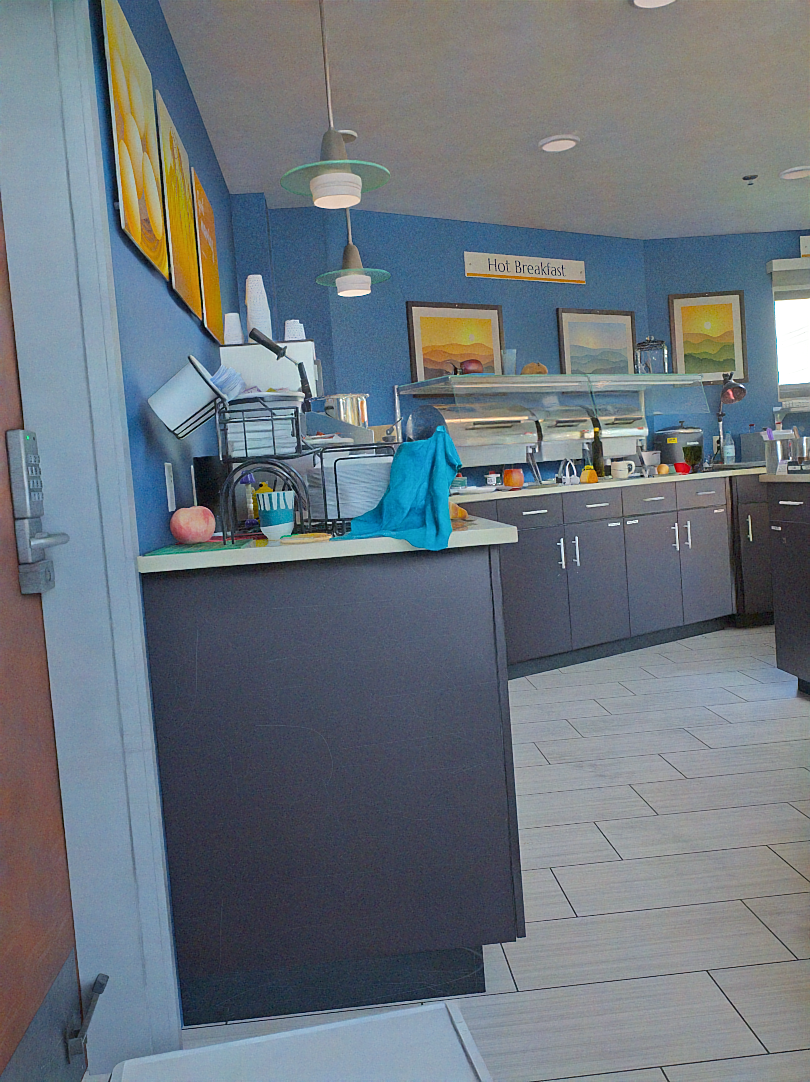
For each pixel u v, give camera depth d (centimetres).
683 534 542.3
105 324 172.6
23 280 169.6
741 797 295.4
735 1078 163.4
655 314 624.1
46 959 161.2
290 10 285.7
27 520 162.8
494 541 182.8
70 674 173.9
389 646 190.9
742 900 227.8
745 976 194.8
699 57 342.4
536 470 522.5
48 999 160.2
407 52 320.1
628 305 614.0
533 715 411.8
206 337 322.2
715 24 317.0
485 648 192.3
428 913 194.4
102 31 192.8
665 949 207.9
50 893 165.9
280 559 180.2
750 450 604.5
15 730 155.3
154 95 252.8
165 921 179.2
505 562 469.9
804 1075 162.8
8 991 143.5
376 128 387.4
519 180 472.5
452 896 194.6
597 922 222.4
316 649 189.9
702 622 565.8
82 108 170.3
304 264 490.6
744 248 625.8
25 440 162.8
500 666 192.9
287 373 315.7
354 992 194.4
